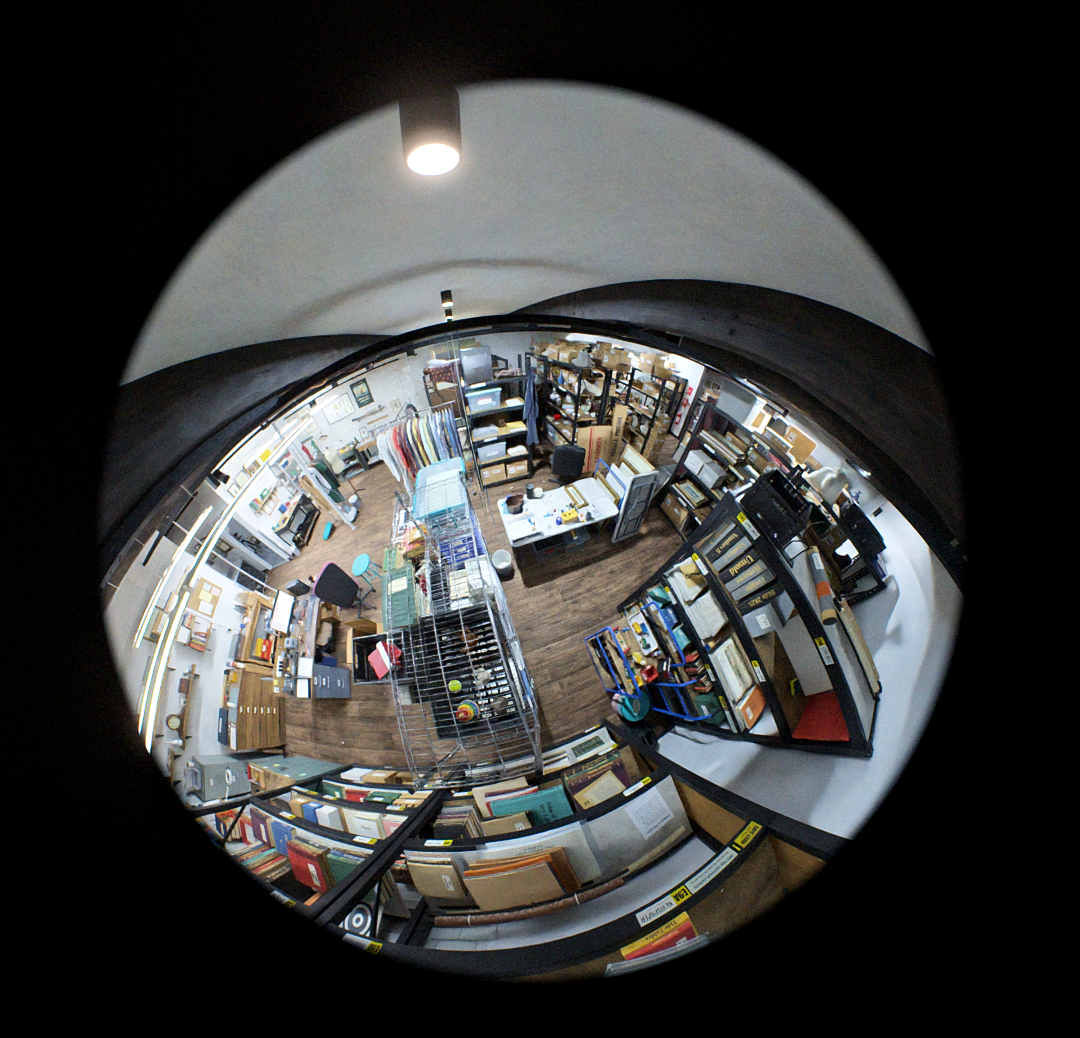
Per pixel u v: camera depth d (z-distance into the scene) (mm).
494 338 3817
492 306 1599
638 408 4188
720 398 1633
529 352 4197
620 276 537
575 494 2675
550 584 2733
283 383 400
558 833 333
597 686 1904
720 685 906
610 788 652
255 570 2101
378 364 3151
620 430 3738
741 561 819
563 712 1742
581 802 609
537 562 2940
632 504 2632
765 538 616
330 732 1154
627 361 2676
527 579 2782
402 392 4009
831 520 1309
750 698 720
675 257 230
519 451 3527
